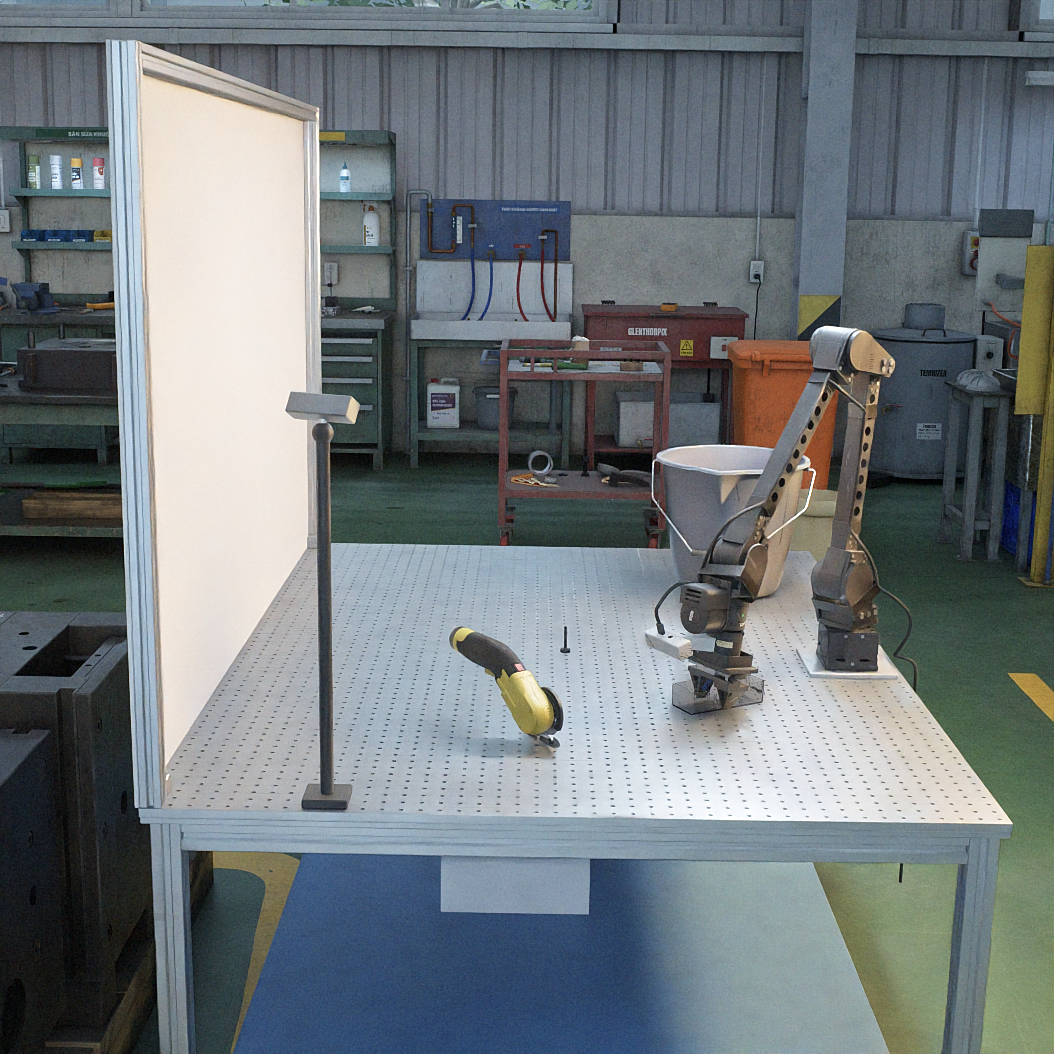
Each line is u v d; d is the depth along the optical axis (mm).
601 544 7056
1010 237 6657
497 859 2904
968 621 5868
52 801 2474
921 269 9192
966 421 8685
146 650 1997
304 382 3440
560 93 9175
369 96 9184
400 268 9230
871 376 2584
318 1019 2540
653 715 2430
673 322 8658
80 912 2621
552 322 8716
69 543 6910
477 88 9171
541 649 2771
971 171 9230
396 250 9208
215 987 3098
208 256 2409
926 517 7762
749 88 9147
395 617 2962
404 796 2090
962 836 2033
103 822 2601
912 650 5483
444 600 3090
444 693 2521
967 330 9263
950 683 5116
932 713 4816
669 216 9182
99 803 2575
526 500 8028
